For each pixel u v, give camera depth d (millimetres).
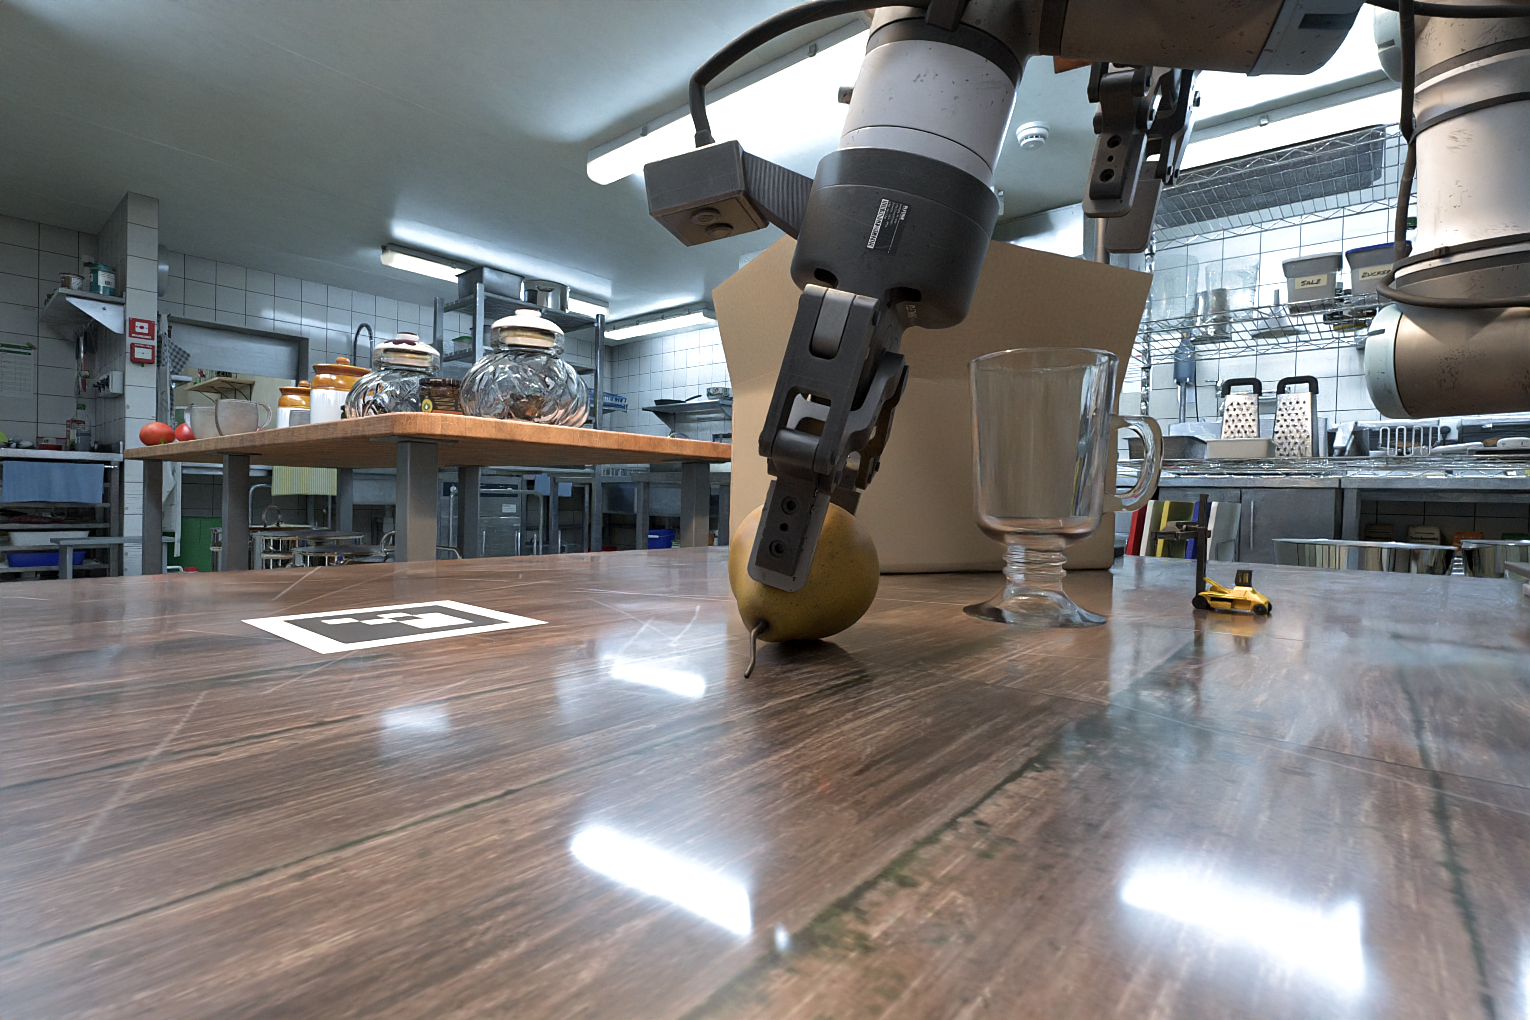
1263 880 118
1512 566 515
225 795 140
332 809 135
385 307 5434
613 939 98
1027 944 99
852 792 149
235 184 3455
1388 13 511
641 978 90
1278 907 110
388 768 155
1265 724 203
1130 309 654
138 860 115
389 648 271
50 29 2301
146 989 86
